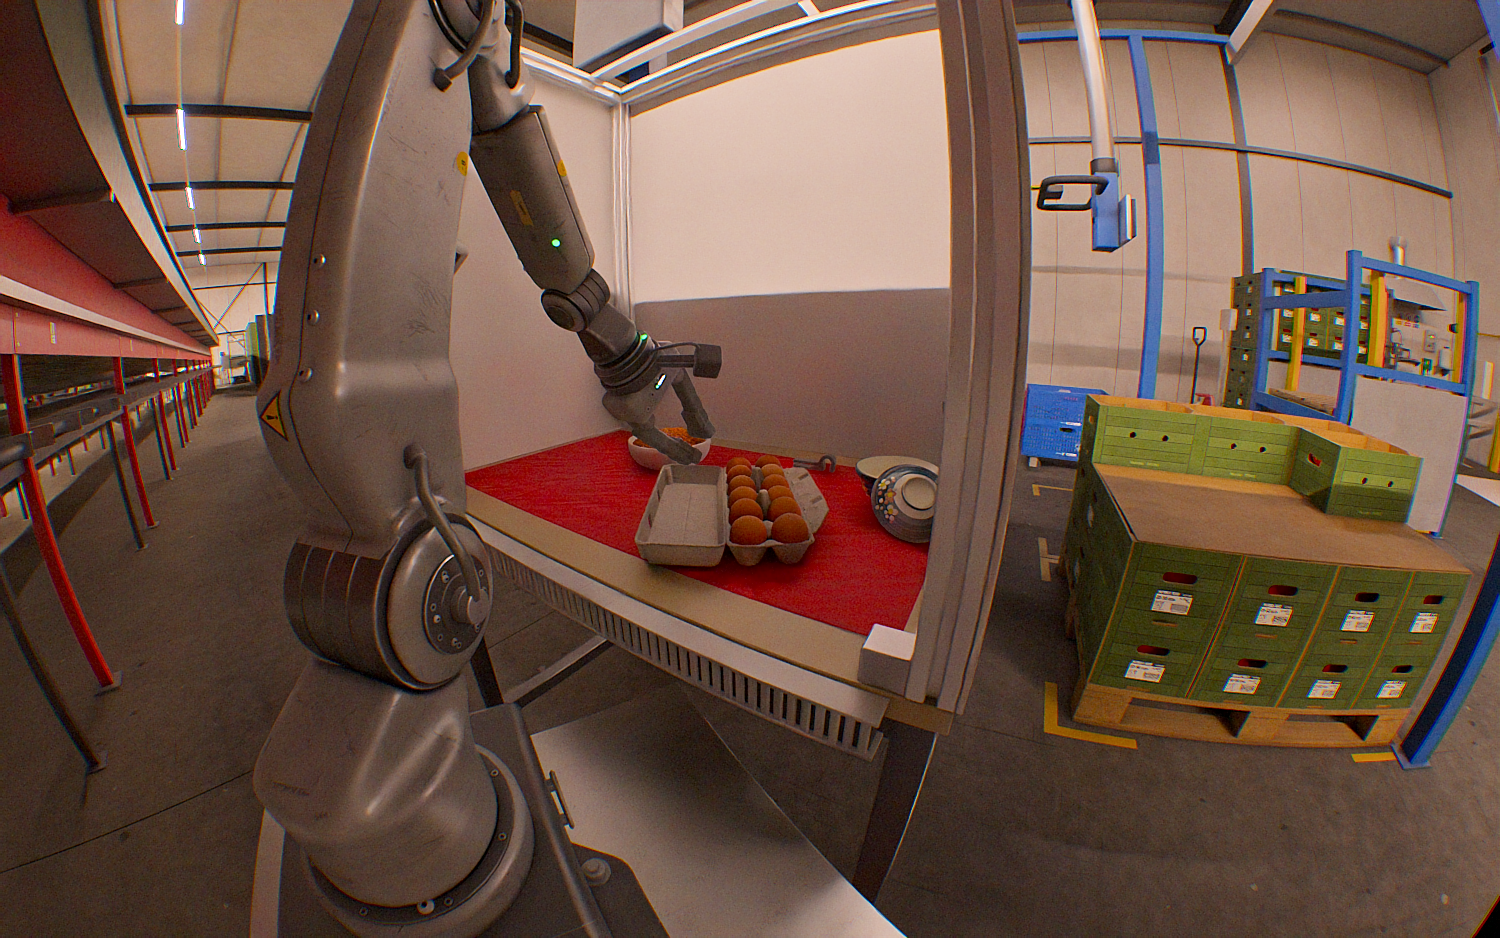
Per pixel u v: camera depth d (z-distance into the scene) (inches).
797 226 35.51
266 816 10.05
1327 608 22.66
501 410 36.83
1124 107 183.95
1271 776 22.22
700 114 38.13
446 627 6.38
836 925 10.08
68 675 21.94
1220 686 29.70
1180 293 191.68
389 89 5.29
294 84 198.07
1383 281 47.29
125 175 30.03
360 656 5.48
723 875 12.16
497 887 5.25
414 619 5.82
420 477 6.38
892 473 23.73
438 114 6.53
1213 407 53.33
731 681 14.40
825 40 30.59
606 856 11.43
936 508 10.79
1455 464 34.47
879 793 13.75
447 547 6.75
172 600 48.96
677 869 12.36
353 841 3.84
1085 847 24.95
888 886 26.13
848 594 17.89
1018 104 7.92
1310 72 106.64
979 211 9.24
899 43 27.76
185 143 196.83
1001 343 9.29
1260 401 99.64
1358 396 54.95
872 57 29.10
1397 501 23.66
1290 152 131.29
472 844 5.46
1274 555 26.73
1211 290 180.89
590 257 13.45
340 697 5.27
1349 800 13.50
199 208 322.20
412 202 6.31
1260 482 43.01
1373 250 111.35
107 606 39.53
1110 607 36.96
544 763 16.63
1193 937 12.71
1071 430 118.46
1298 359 89.50
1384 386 49.58
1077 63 190.85
